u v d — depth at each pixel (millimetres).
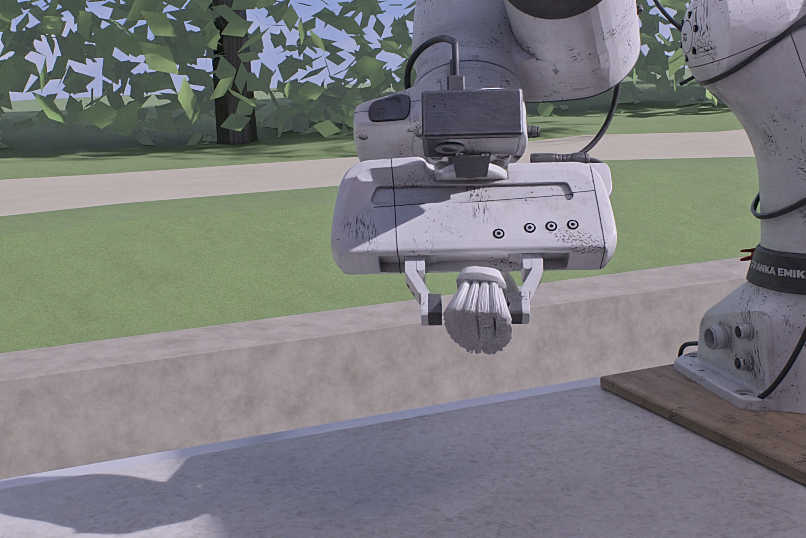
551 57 724
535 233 673
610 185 706
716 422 845
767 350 864
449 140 635
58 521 743
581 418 910
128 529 722
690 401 904
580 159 717
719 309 954
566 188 693
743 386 908
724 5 806
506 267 695
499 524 697
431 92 633
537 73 749
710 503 713
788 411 860
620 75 753
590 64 728
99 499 781
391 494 760
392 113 713
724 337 929
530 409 943
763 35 799
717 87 841
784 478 751
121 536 711
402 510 730
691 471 774
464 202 692
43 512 761
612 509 712
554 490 751
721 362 954
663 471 776
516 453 832
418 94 716
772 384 851
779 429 820
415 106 711
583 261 683
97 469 855
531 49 730
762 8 798
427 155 667
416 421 926
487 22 740
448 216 684
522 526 692
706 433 840
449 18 742
